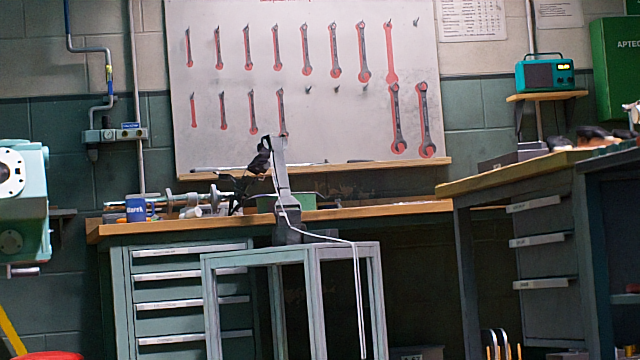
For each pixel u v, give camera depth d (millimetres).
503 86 6987
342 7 6843
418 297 6820
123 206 6124
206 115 6675
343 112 6803
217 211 6329
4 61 6533
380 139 6828
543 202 4189
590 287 3868
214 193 6167
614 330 4036
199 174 6574
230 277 5936
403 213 6052
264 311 6672
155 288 5873
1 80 6524
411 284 6819
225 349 5908
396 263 6813
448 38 6949
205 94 6682
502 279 6908
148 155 6626
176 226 5862
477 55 6974
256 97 6728
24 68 6548
